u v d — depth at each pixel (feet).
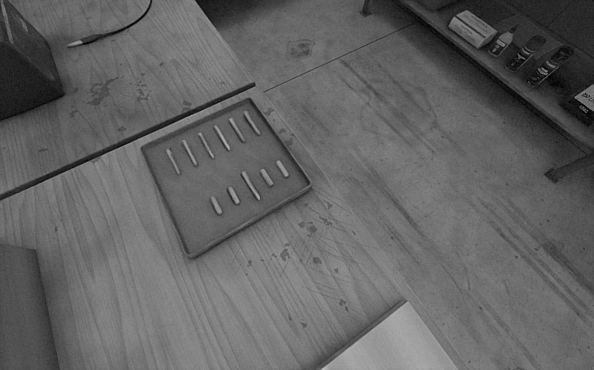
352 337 0.986
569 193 4.367
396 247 3.966
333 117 5.001
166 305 1.028
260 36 5.964
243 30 6.047
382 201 4.280
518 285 3.750
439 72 5.528
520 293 3.705
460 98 5.228
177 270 1.083
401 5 6.492
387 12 6.370
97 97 1.472
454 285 3.744
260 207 1.193
